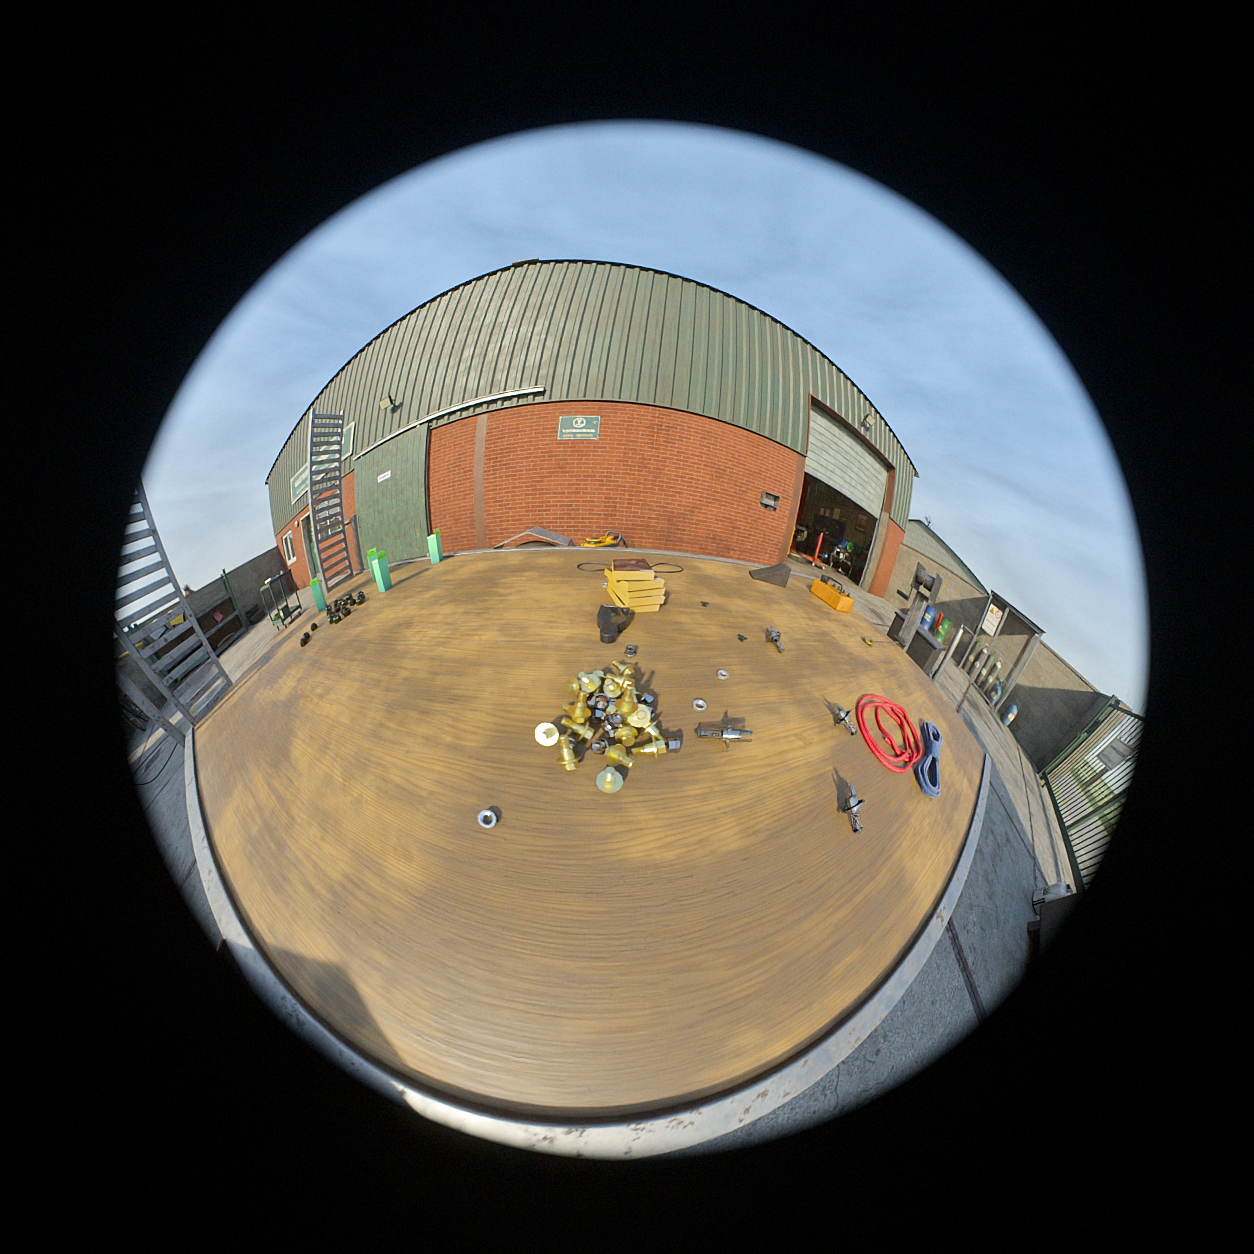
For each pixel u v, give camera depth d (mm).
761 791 281
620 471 3014
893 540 3660
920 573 591
